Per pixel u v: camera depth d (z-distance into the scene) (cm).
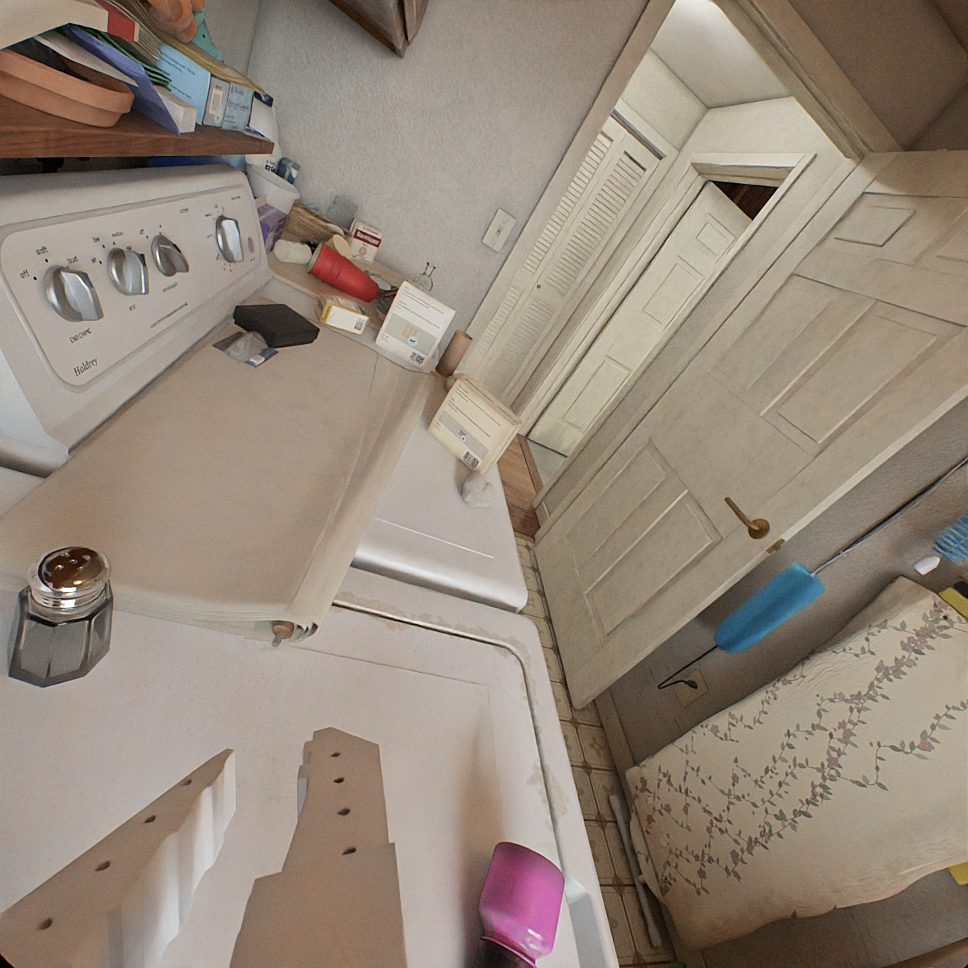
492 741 39.2
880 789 94.6
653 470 181.3
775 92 214.1
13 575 28.7
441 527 58.9
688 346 208.7
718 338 176.5
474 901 29.7
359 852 5.8
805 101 143.5
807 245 155.3
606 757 161.1
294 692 33.6
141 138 42.4
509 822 34.8
